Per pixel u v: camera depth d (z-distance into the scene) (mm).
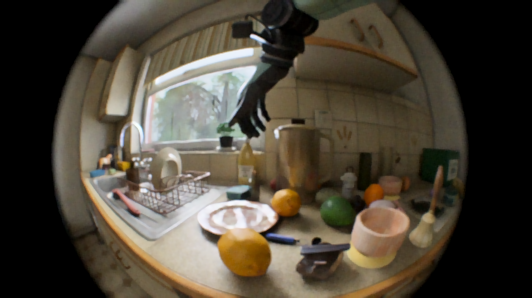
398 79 347
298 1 100
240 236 175
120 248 262
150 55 897
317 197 419
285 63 202
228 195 514
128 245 147
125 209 288
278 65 205
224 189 627
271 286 140
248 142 638
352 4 69
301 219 355
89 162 601
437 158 278
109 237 312
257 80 230
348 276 125
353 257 163
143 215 296
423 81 399
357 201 328
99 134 744
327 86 621
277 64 202
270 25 154
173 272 136
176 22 786
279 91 669
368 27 262
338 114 623
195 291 112
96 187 335
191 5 645
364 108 588
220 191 596
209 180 768
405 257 90
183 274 140
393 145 559
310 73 573
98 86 563
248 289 134
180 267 154
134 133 962
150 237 203
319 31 320
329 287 116
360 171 526
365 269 124
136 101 920
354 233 182
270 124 690
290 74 658
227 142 776
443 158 220
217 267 177
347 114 613
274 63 201
